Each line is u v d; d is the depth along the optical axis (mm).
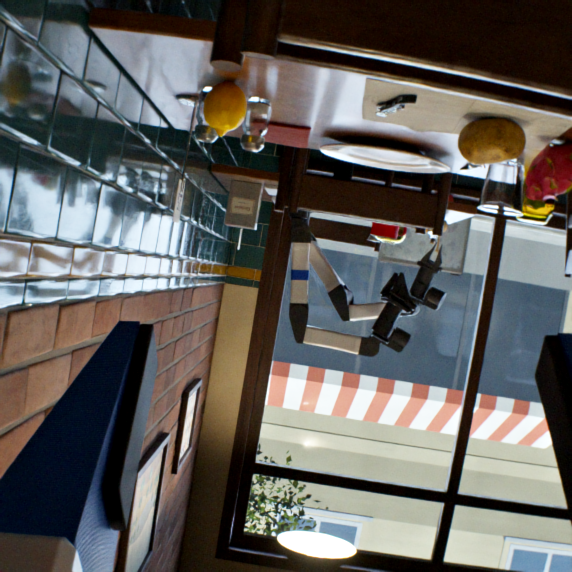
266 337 4041
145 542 2503
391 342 2855
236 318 3956
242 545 4111
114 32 1067
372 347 2846
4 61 817
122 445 112
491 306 3991
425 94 1145
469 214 2634
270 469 4086
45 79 951
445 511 4061
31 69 899
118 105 1330
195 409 3363
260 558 4021
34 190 991
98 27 1054
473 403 4023
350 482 4074
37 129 960
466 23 622
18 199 940
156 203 1827
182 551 4153
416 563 4079
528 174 1282
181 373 2838
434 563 4077
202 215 2676
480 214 3962
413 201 2193
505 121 1187
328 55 686
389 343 2856
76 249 1232
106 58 1198
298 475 4082
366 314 3170
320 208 2224
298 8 619
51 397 1233
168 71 1264
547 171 1259
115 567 2092
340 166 2995
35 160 973
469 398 4022
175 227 2158
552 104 693
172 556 3595
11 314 990
